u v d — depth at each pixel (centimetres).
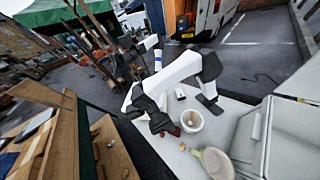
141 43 42.9
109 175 74.0
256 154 20.0
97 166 75.6
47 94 59.5
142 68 218.5
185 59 18.3
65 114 57.3
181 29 296.4
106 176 74.0
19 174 31.2
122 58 33.9
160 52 62.6
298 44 163.7
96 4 283.5
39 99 51.0
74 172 35.2
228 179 22.9
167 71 19.2
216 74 21.7
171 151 38.8
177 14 306.5
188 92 62.0
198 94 57.1
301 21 208.4
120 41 34.1
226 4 225.9
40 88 59.0
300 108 24.1
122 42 34.3
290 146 30.1
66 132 47.1
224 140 36.6
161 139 43.7
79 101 92.6
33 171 31.9
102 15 420.3
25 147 43.0
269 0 404.7
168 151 39.1
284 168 27.1
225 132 38.6
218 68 19.9
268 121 22.7
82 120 70.7
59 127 46.3
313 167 25.9
